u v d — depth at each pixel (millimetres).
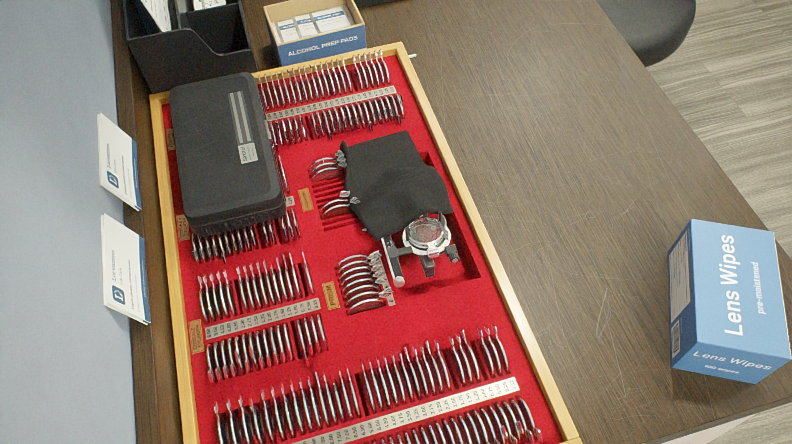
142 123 684
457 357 548
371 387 550
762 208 1595
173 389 539
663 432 553
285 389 551
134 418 485
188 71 734
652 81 794
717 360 551
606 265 647
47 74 489
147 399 488
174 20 781
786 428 1292
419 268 643
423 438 539
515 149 737
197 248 645
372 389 549
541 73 807
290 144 714
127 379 491
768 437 1282
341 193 638
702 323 540
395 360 563
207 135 650
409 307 592
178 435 519
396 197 637
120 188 569
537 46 835
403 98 746
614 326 609
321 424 548
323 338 555
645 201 691
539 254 656
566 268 646
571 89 790
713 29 1976
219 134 650
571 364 589
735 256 576
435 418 534
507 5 884
